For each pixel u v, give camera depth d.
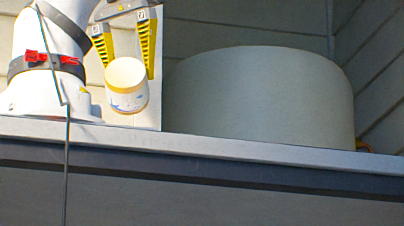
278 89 3.185
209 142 1.682
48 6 1.799
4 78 2.597
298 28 4.126
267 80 3.190
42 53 1.765
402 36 3.549
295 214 1.949
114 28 2.713
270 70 3.202
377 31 3.763
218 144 1.685
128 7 2.393
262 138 3.127
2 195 1.854
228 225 2.010
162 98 3.368
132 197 1.863
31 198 1.868
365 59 3.830
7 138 1.612
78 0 1.824
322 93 3.241
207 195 1.852
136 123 2.619
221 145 1.686
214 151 1.680
